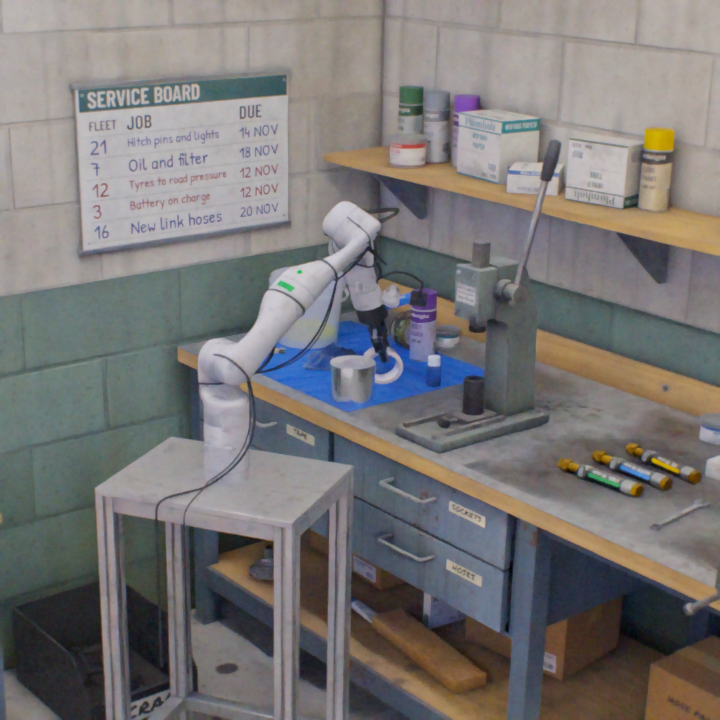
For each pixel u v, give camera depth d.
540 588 3.024
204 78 3.691
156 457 3.196
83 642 3.926
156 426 3.944
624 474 3.070
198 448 3.251
